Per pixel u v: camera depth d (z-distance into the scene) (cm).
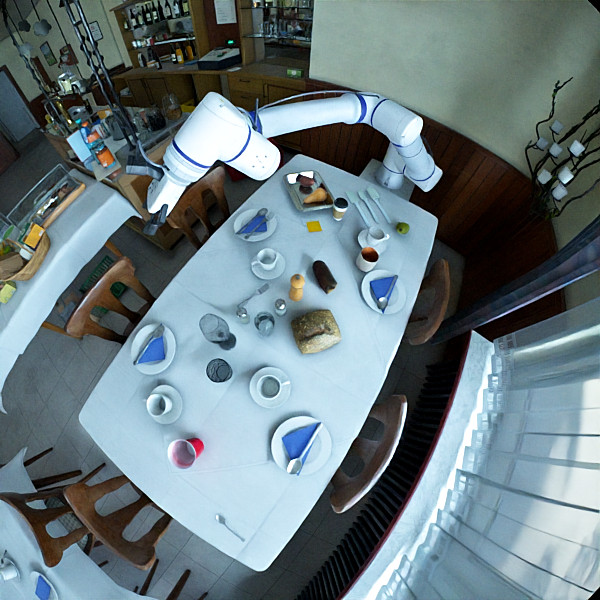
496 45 57.3
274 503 60.0
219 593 83.8
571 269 53.1
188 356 78.9
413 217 108.7
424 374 148.9
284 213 106.1
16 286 88.4
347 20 88.0
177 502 58.0
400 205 111.7
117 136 114.9
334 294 89.8
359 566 66.8
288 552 100.5
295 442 66.4
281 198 110.3
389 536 63.9
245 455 66.3
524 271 99.9
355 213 107.5
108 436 64.9
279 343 81.8
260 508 59.1
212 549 99.0
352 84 127.5
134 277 97.7
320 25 97.5
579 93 43.9
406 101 118.5
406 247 100.4
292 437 67.1
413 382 146.8
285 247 98.1
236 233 97.7
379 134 150.4
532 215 100.3
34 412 122.6
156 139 113.9
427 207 179.0
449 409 85.2
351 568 69.5
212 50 176.3
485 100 86.7
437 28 68.3
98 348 149.9
